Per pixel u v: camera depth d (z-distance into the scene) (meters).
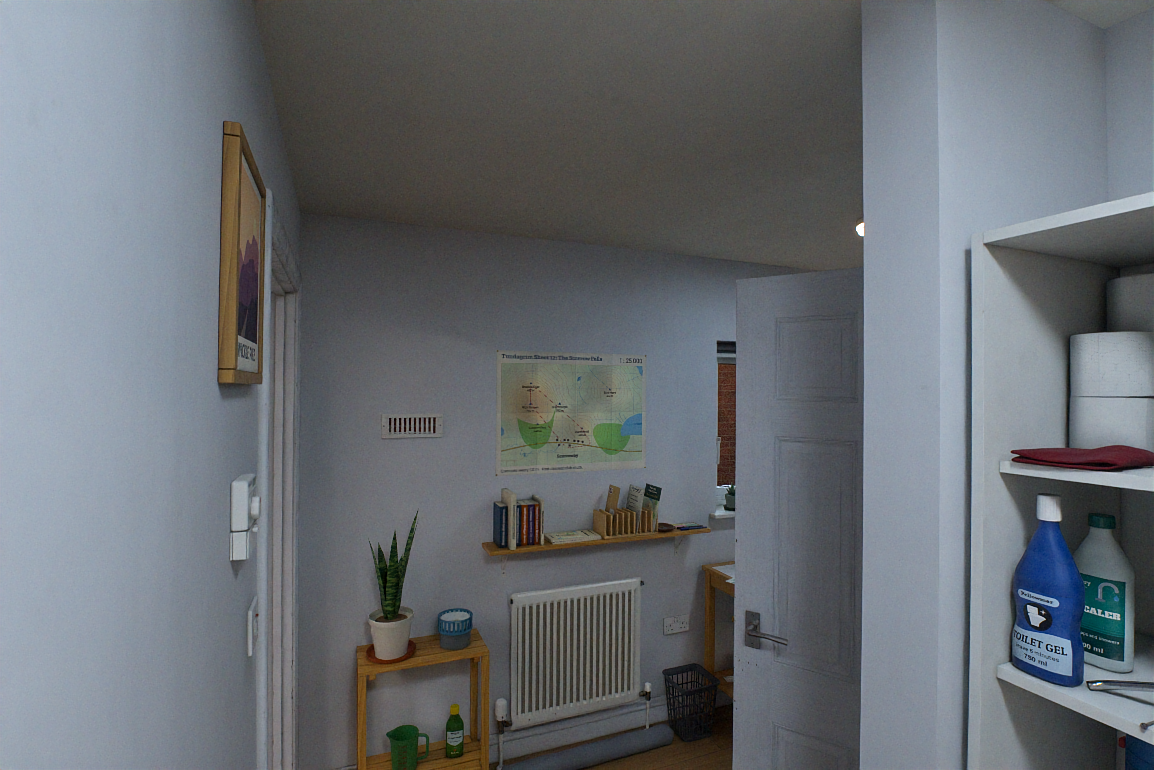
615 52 1.157
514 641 2.485
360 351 2.315
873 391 0.966
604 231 2.491
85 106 0.368
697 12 1.029
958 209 0.877
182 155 0.595
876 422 0.960
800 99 1.337
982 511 0.834
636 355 2.800
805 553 1.564
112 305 0.420
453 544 2.453
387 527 2.350
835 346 1.527
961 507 0.875
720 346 3.073
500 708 2.436
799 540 1.574
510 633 2.547
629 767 2.471
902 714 0.905
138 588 0.480
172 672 0.578
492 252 2.528
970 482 0.883
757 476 1.644
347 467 2.293
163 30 0.521
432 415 2.412
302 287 2.234
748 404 1.663
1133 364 0.817
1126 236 0.785
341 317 2.288
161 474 0.542
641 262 2.815
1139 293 0.882
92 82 0.377
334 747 2.264
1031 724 0.879
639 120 1.453
